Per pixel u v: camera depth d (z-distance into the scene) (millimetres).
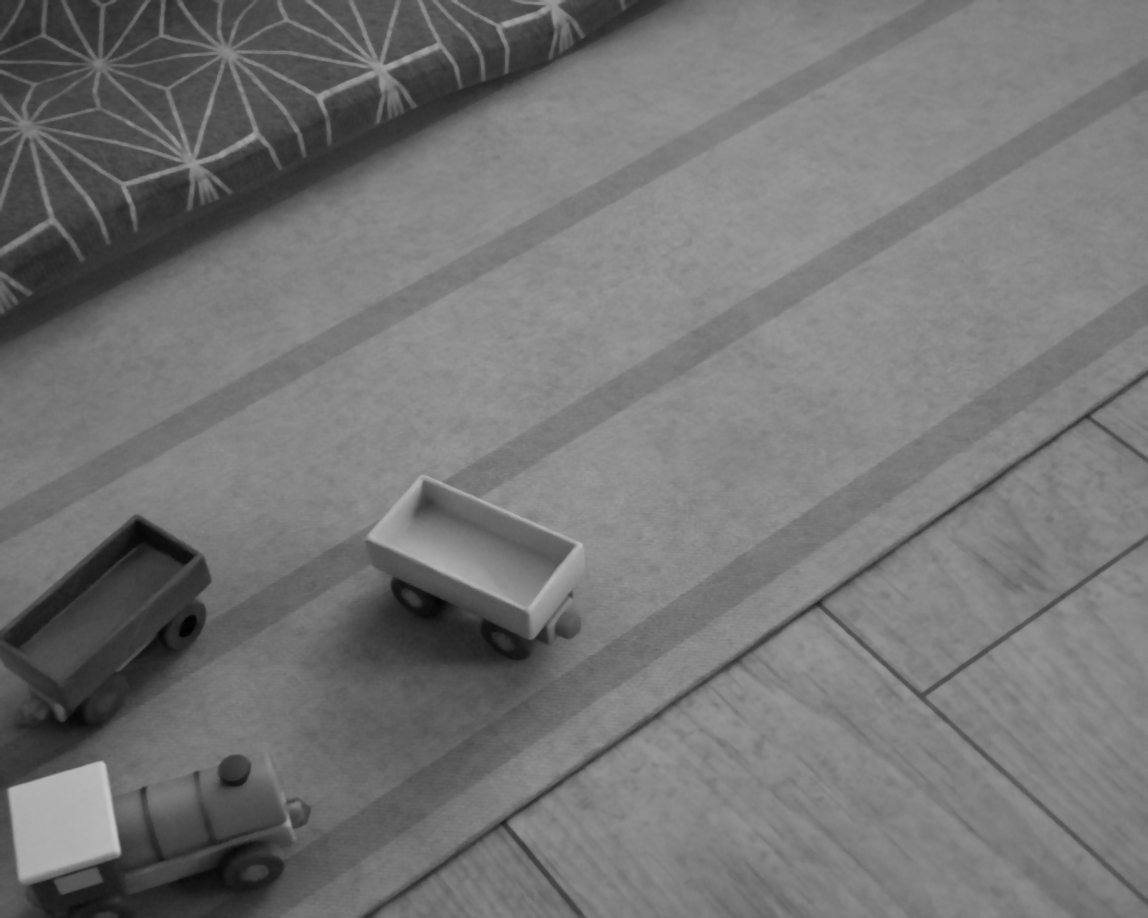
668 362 795
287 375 808
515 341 811
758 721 669
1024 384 770
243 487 764
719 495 741
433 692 685
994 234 835
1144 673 671
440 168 899
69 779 610
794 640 693
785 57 940
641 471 753
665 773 657
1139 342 781
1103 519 722
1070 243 827
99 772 611
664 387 785
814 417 766
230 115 874
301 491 760
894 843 631
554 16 940
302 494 758
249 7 920
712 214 860
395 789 657
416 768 663
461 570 688
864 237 841
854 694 674
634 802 650
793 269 830
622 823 645
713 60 943
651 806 648
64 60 893
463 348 811
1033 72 916
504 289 835
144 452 782
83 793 606
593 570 719
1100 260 818
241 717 684
